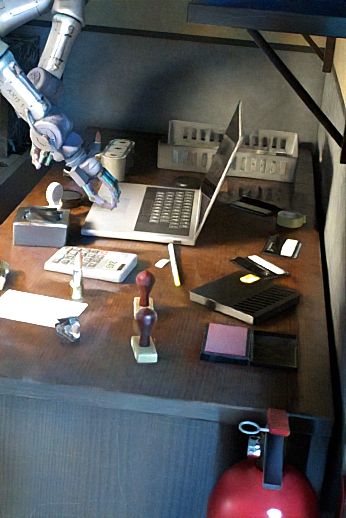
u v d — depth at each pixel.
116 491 1.375
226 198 2.134
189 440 1.330
